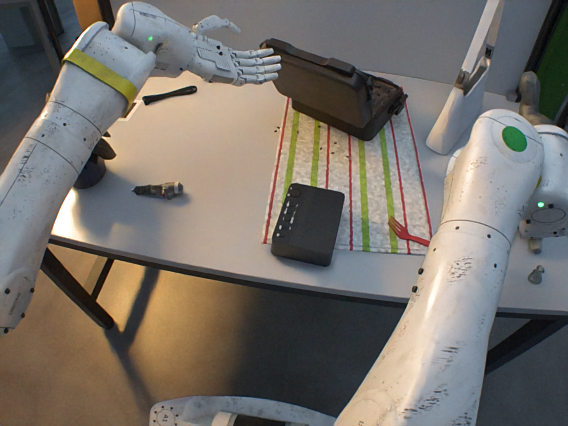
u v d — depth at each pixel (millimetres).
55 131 340
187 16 1008
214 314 1314
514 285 605
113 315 1294
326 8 929
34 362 1141
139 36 415
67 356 1173
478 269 277
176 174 780
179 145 840
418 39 944
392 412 228
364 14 922
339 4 913
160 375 1159
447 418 226
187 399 784
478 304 265
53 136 338
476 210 302
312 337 1261
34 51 2829
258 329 1280
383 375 268
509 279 613
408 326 282
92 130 374
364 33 966
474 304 265
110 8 996
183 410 763
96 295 1143
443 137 791
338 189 748
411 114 921
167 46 455
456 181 336
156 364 1184
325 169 784
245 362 1201
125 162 806
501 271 282
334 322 1296
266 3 945
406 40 955
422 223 693
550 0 747
